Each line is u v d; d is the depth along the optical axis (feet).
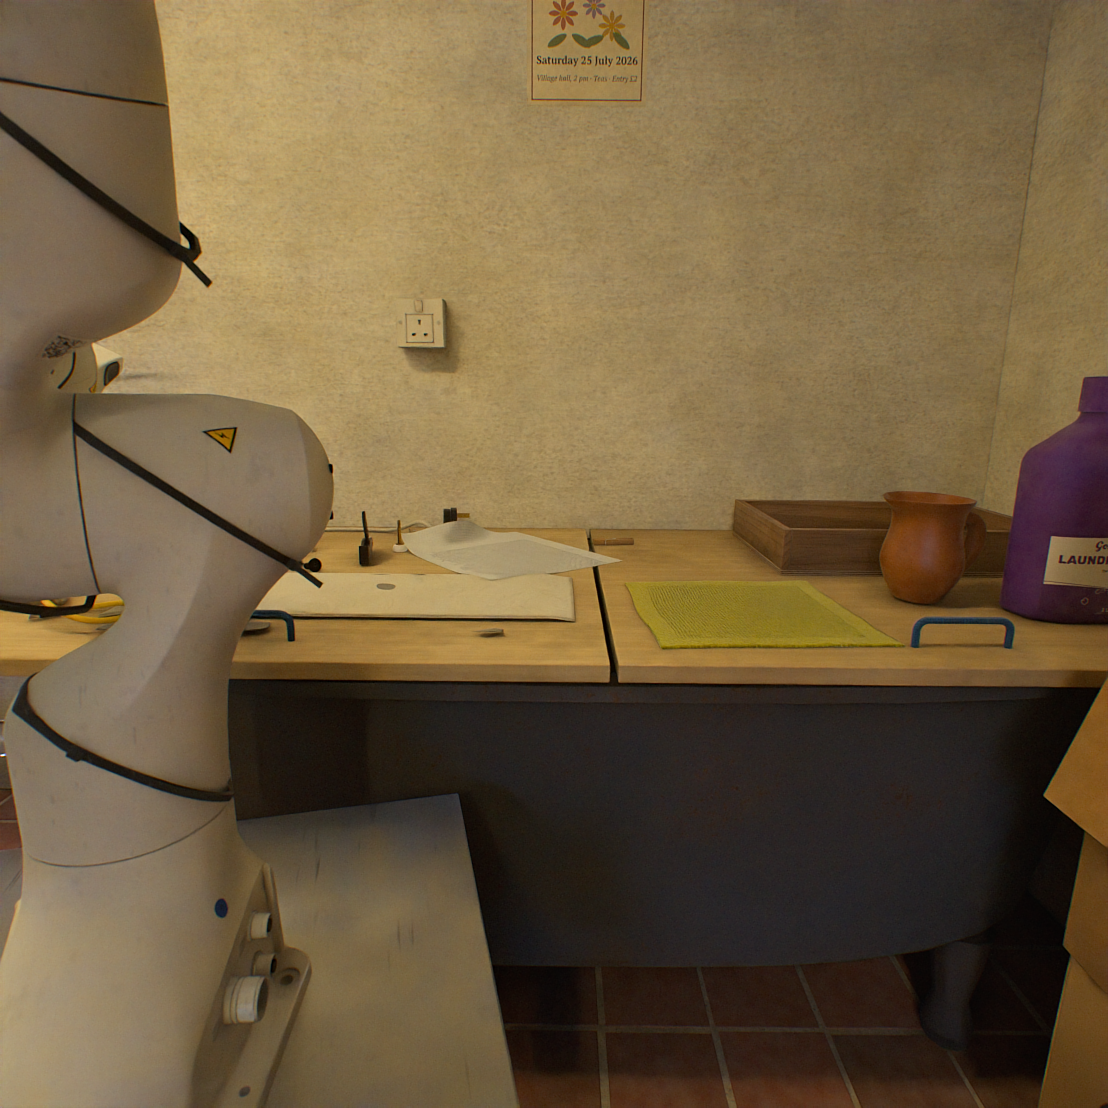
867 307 4.323
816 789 2.569
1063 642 2.541
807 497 4.583
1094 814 1.957
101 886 1.251
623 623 2.703
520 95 4.072
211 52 4.028
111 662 1.235
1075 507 2.640
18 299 0.945
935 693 2.349
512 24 3.993
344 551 3.868
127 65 0.918
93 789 1.214
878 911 2.786
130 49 0.917
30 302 0.952
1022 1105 2.872
